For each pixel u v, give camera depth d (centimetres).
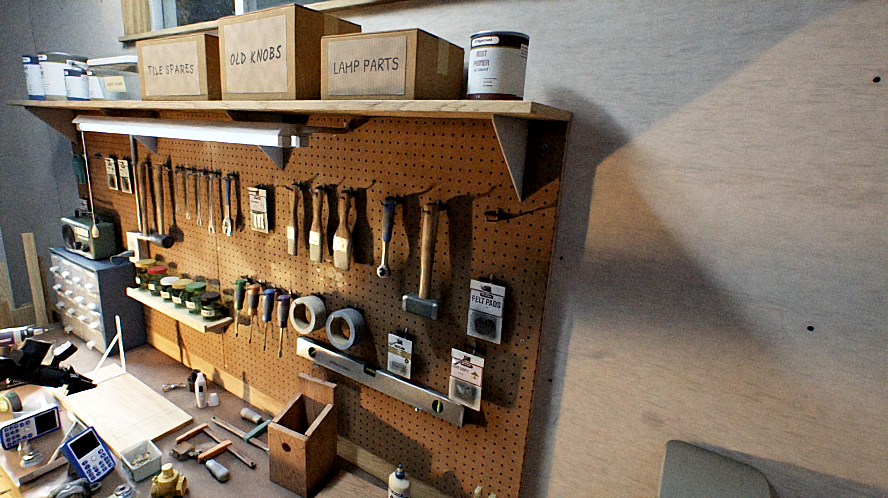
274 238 140.9
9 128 272.3
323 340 136.2
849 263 68.3
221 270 161.4
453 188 101.5
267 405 160.9
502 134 78.8
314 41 97.4
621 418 92.1
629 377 89.8
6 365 113.2
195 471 133.1
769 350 75.8
